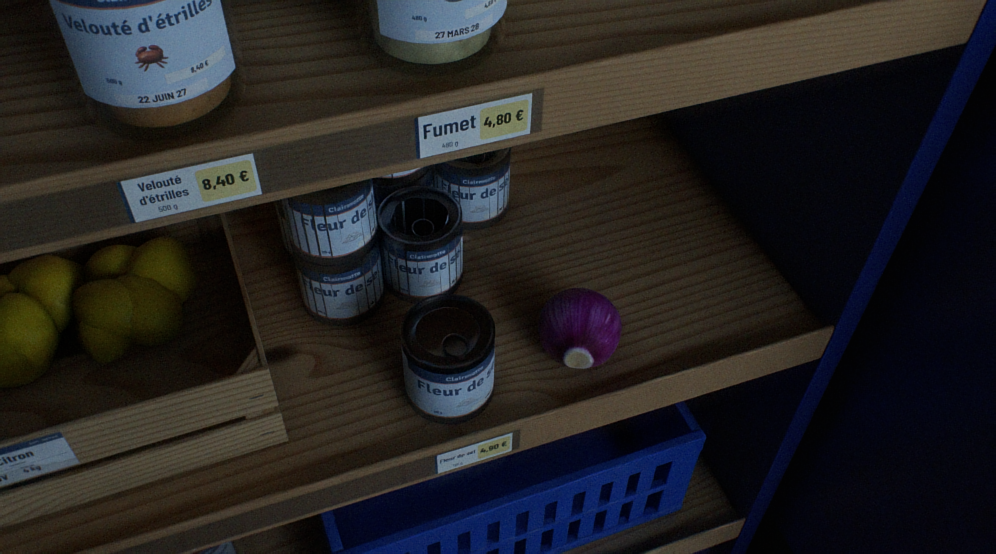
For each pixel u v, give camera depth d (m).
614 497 1.012
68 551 0.688
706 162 0.965
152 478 0.720
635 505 1.049
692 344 0.822
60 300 0.782
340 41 0.538
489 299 0.855
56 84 0.509
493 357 0.743
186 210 0.479
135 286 0.780
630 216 0.929
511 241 0.905
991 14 0.588
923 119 0.656
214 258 0.879
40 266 0.788
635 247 0.901
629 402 0.790
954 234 0.725
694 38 0.544
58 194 0.447
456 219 0.816
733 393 1.040
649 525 1.096
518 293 0.860
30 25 0.546
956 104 0.643
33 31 0.542
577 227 0.918
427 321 0.739
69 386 0.780
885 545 0.921
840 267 0.792
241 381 0.676
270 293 0.857
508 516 0.944
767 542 1.163
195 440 0.706
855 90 0.717
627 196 0.949
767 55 0.546
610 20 0.555
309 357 0.809
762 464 1.017
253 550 1.071
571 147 0.999
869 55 0.577
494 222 0.917
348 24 0.550
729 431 1.073
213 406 0.685
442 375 0.713
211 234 0.880
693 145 0.982
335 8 0.561
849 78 0.720
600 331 0.770
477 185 0.871
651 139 1.009
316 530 1.088
